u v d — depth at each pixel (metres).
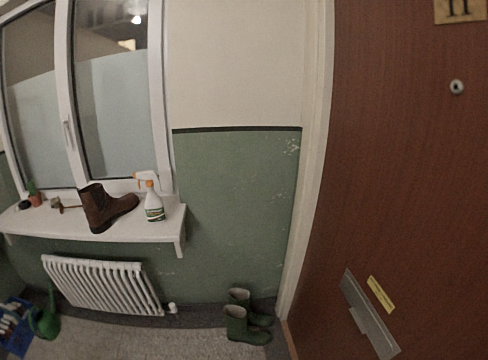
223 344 1.063
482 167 0.185
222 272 1.154
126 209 0.823
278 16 0.651
